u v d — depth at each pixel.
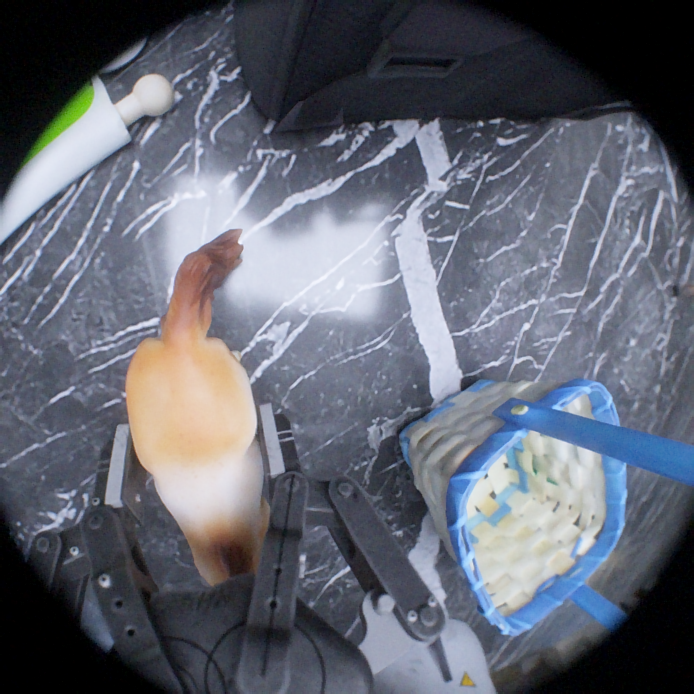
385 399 0.287
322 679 0.076
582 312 0.340
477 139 0.262
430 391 0.299
